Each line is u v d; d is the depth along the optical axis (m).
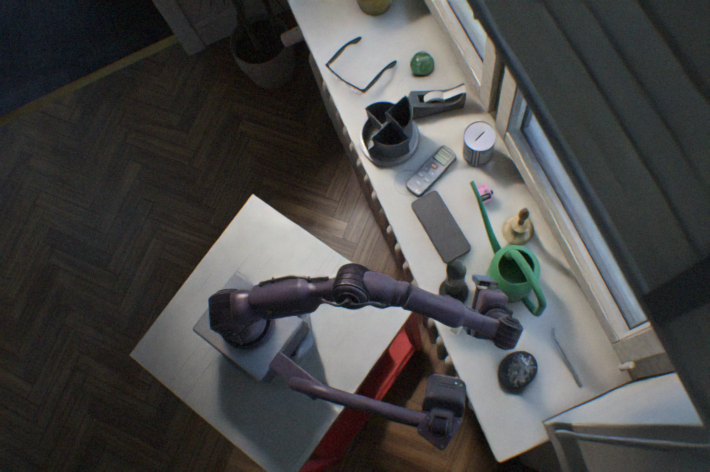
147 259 2.647
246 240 1.686
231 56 2.875
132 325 2.572
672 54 0.301
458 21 1.671
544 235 1.596
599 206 0.437
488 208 1.638
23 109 2.964
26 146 2.905
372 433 2.313
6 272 2.729
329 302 1.163
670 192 0.332
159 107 2.855
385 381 2.213
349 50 1.835
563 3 0.370
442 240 1.610
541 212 1.564
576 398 1.473
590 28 0.359
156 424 2.439
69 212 2.768
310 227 2.581
